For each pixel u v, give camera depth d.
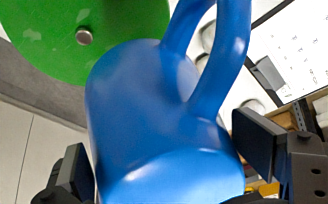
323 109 1.284
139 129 0.096
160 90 0.108
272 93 0.467
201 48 0.376
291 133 0.082
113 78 0.126
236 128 0.115
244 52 0.081
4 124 1.328
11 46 1.081
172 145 0.089
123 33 0.263
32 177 1.398
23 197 1.335
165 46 0.132
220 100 0.094
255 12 0.311
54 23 0.244
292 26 0.323
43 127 1.513
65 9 0.230
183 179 0.100
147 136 0.093
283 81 0.429
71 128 1.721
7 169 1.297
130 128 0.099
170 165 0.093
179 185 0.102
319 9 0.299
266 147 0.092
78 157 0.097
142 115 0.100
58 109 1.581
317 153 0.070
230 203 0.062
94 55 0.292
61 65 0.304
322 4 0.294
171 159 0.091
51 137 1.542
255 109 0.478
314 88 0.442
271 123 0.093
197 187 0.105
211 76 0.086
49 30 0.252
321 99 1.302
